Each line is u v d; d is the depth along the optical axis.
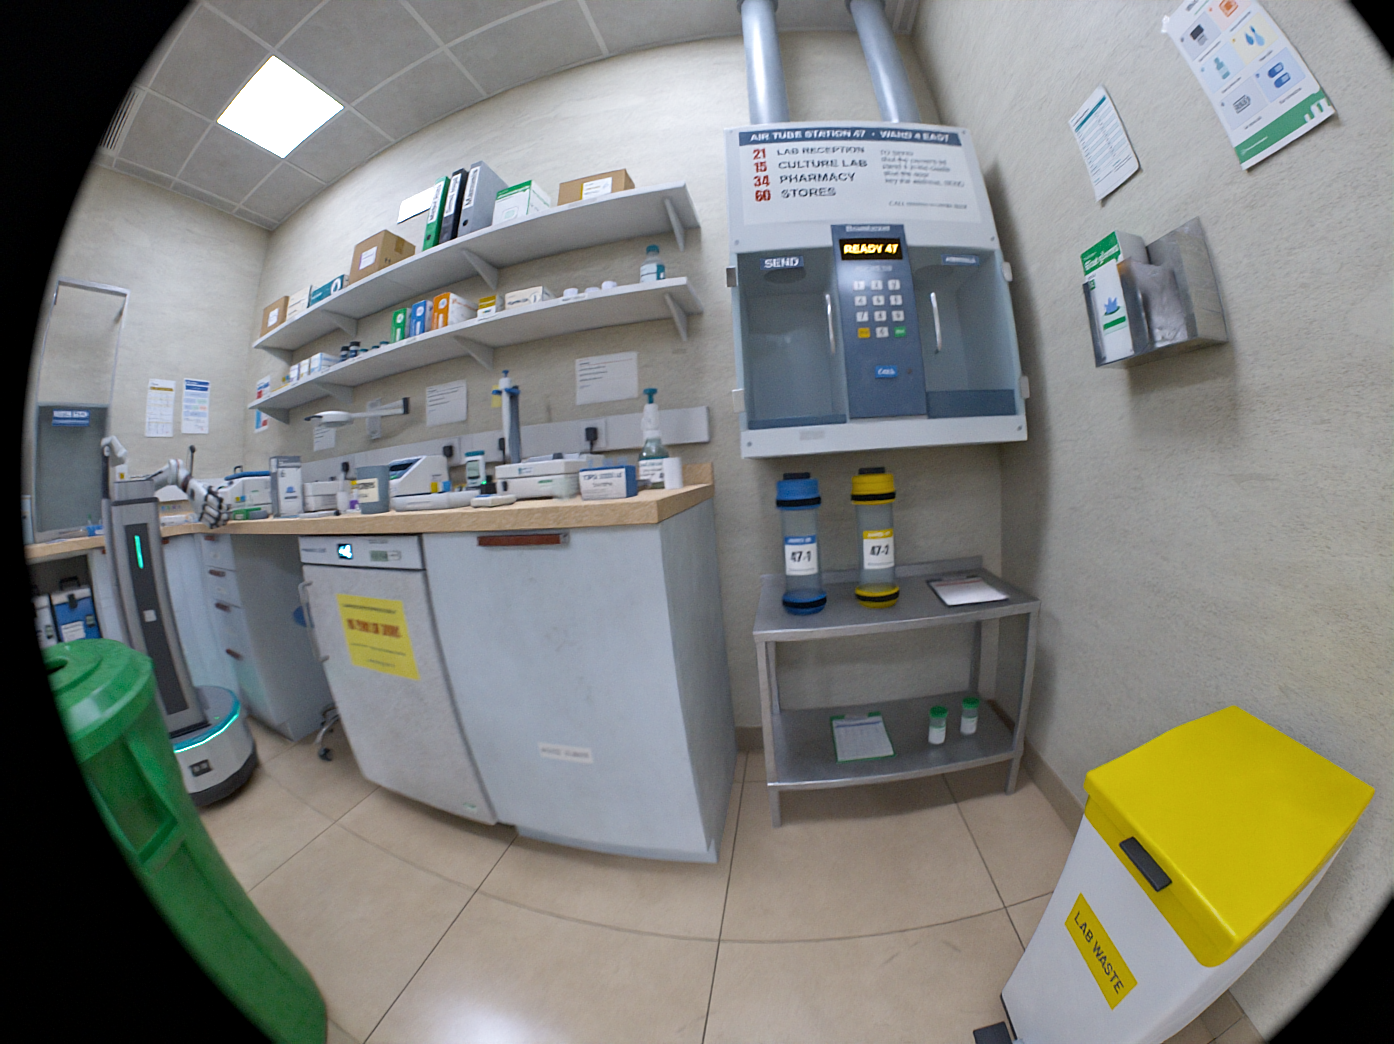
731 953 0.595
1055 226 0.836
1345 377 0.220
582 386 1.381
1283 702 0.296
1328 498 0.265
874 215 1.001
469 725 0.829
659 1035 0.370
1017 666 1.213
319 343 1.432
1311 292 0.248
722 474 1.379
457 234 1.173
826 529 1.373
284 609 1.099
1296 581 0.315
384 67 0.894
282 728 0.953
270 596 1.035
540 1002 0.391
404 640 0.831
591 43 1.233
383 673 0.840
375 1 0.540
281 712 0.939
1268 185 0.258
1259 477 0.395
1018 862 0.729
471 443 1.358
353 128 1.131
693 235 1.356
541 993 0.415
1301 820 0.122
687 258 1.359
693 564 1.035
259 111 0.612
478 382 1.400
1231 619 0.438
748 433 1.032
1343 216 0.151
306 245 1.425
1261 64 0.151
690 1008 0.445
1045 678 1.038
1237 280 0.380
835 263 1.006
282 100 0.668
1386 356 0.145
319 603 0.845
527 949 0.524
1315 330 0.257
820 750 1.137
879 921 0.654
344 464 1.357
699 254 1.357
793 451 1.029
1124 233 0.561
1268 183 0.257
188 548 0.831
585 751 0.817
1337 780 0.122
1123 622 0.730
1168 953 0.135
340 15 0.491
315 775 0.835
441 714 0.835
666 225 1.305
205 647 0.830
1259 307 0.351
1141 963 0.158
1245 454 0.422
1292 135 0.173
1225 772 0.251
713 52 1.322
